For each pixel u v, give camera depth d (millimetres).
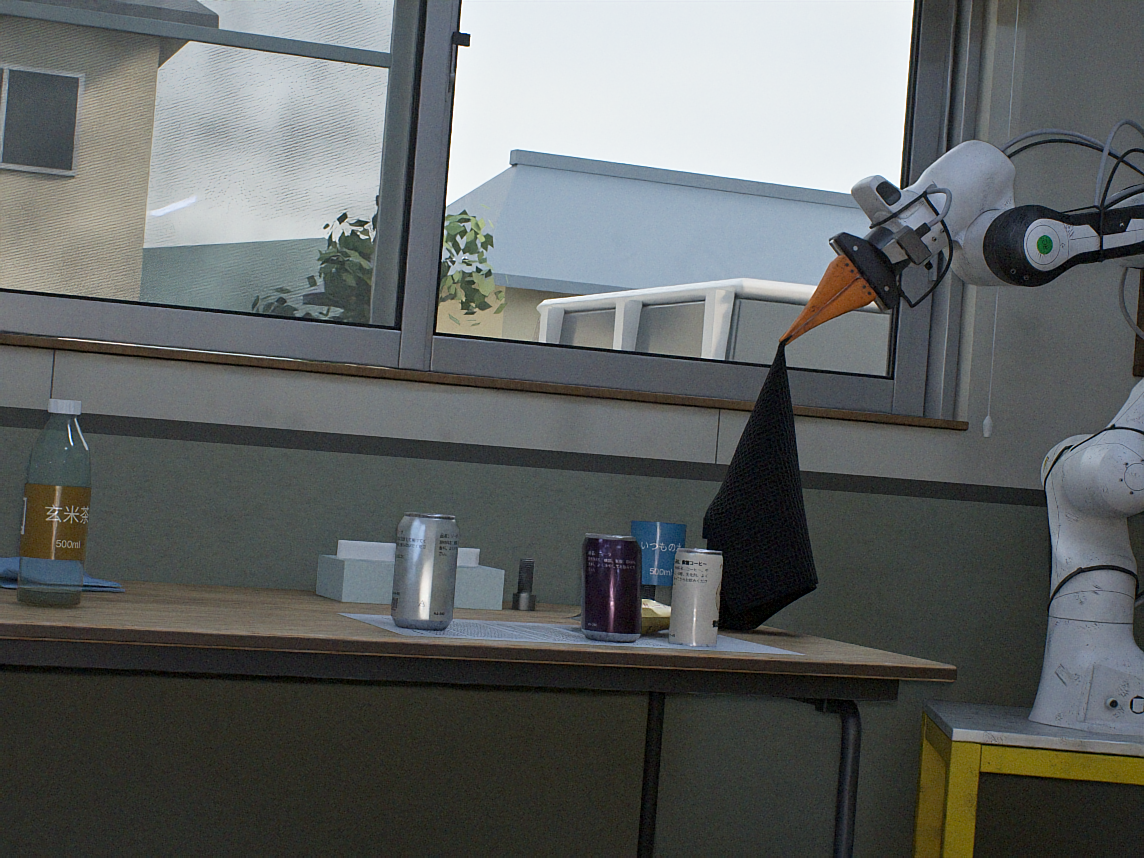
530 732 3165
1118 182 3486
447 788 3124
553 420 3171
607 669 2479
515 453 3152
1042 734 2966
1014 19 3419
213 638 2291
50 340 2919
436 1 3152
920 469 3373
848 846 2614
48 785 2937
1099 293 3477
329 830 3067
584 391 3174
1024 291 3431
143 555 2976
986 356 3410
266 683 3035
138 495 2972
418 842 3111
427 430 3108
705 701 3257
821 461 3317
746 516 2843
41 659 2268
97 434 2953
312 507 3053
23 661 2262
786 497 2840
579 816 3192
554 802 3179
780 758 3299
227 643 2297
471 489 3131
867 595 3345
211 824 3011
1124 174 3490
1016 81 3422
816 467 3314
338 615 2623
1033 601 3443
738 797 3277
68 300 2983
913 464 3369
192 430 2996
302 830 3054
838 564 3328
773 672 2510
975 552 3407
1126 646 3094
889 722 3361
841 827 2614
